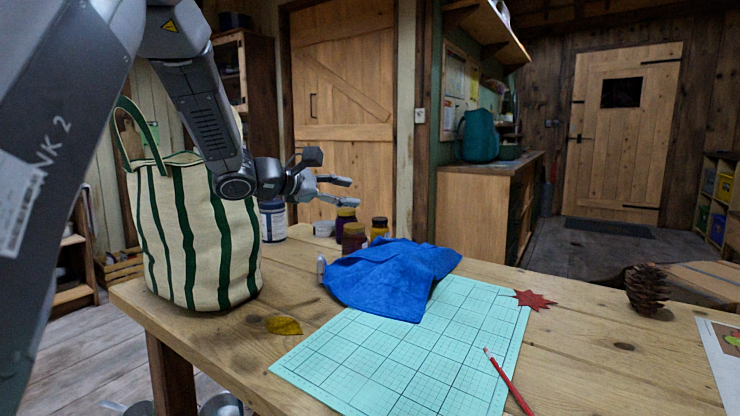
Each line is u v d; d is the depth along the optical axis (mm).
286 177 481
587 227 3676
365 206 2377
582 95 3898
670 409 393
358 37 2213
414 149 2002
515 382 438
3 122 121
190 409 773
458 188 2021
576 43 3862
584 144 3954
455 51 2179
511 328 553
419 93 1933
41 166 135
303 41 2469
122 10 187
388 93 2142
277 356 492
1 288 114
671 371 455
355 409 394
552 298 656
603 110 3802
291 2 2398
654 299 590
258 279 665
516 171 1867
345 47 2284
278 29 2516
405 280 650
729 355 485
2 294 115
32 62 132
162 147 2863
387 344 514
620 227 3666
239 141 397
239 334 546
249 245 631
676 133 3477
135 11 199
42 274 130
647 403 402
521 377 446
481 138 2162
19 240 123
